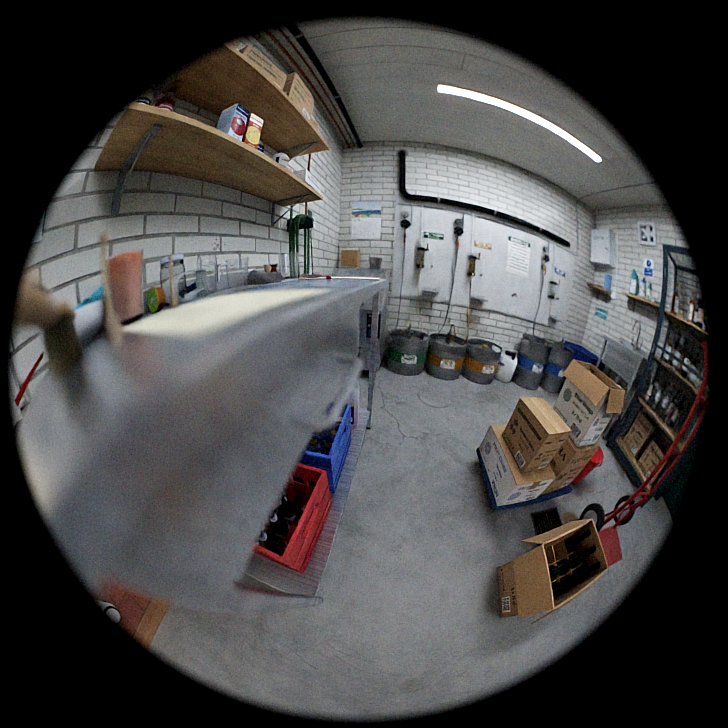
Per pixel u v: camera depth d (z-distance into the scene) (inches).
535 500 23.24
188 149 6.03
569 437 21.40
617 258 26.17
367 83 14.62
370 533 26.80
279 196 26.85
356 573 20.19
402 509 30.95
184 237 15.41
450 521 27.60
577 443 19.02
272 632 8.74
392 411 57.35
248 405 4.43
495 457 30.15
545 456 21.26
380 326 63.32
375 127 37.99
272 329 4.39
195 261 18.60
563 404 24.87
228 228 22.18
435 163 48.92
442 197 56.34
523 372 67.71
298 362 6.96
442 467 39.26
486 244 60.29
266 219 30.09
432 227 62.86
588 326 56.94
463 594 14.52
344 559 22.36
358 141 45.53
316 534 20.05
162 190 8.76
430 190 55.96
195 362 2.46
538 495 23.02
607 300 40.34
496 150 33.76
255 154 11.93
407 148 47.56
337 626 11.62
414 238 66.52
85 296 4.92
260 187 21.33
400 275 74.46
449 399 62.80
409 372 75.61
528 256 56.60
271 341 4.42
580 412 19.88
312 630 10.51
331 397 11.45
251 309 5.72
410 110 25.67
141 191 6.18
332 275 67.06
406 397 63.76
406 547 24.13
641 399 18.66
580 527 10.40
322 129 32.80
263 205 27.62
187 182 11.35
